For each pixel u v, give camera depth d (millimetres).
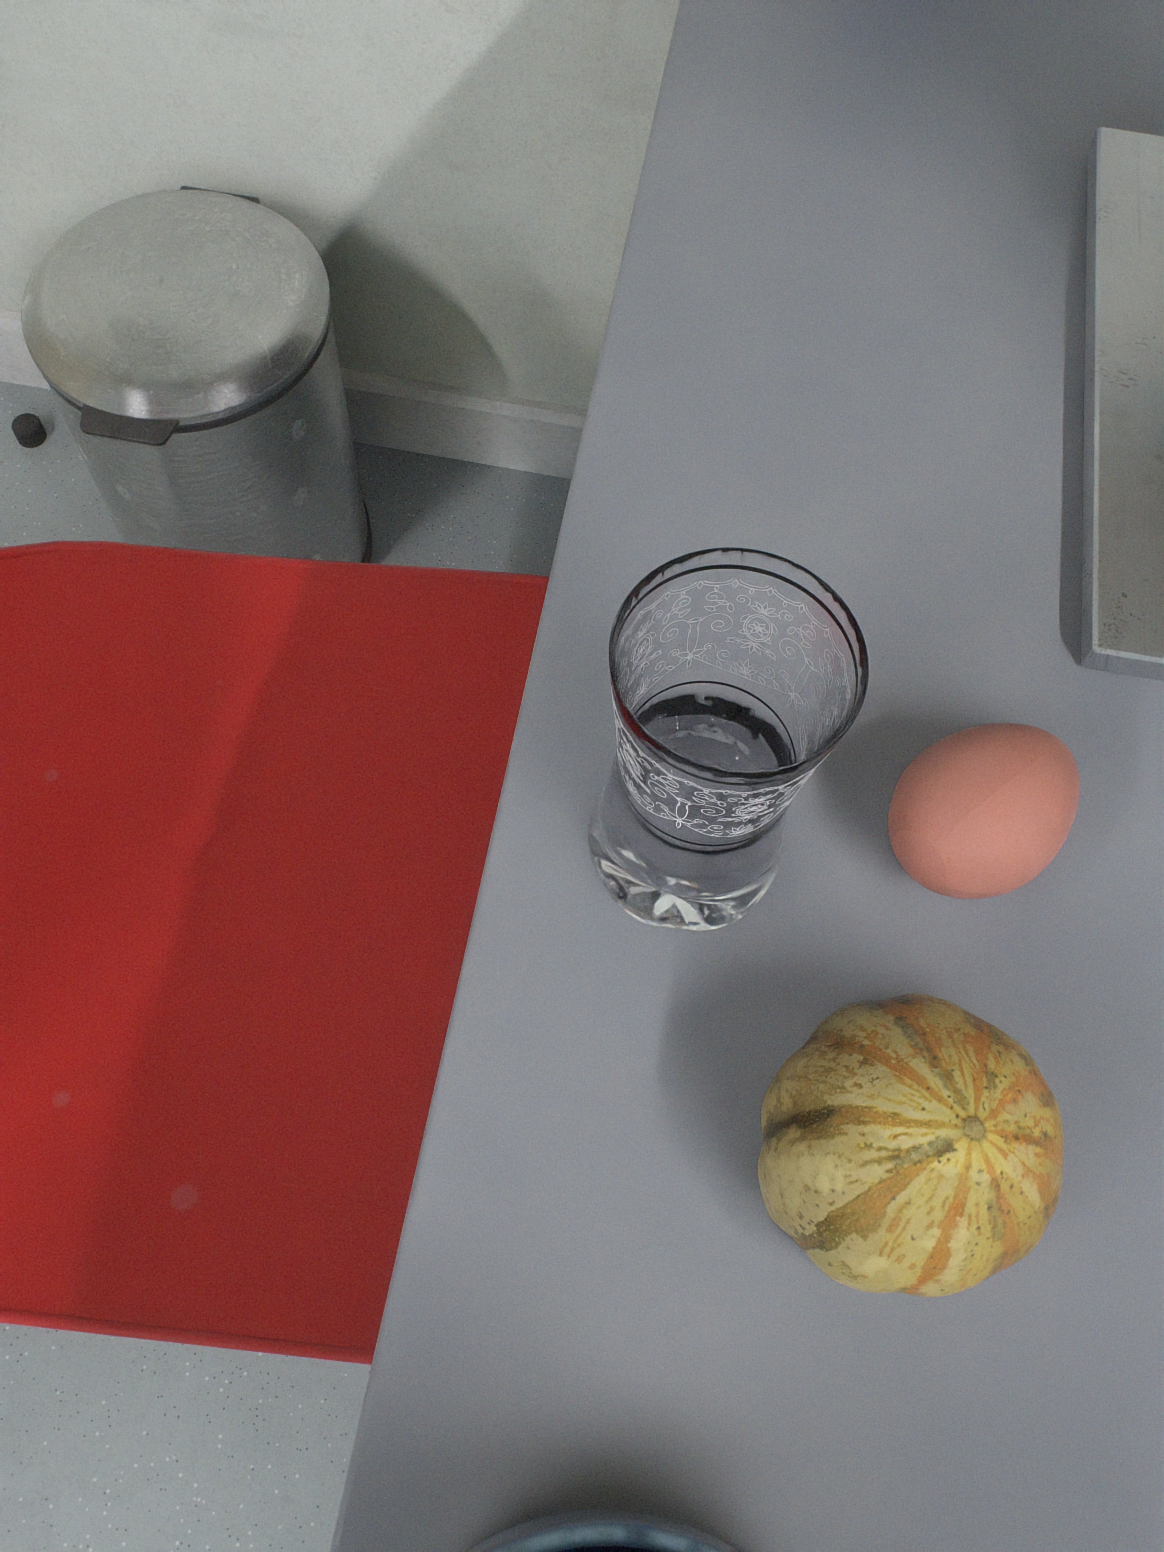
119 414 1037
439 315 1301
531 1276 431
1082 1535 406
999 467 581
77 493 1433
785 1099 404
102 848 788
